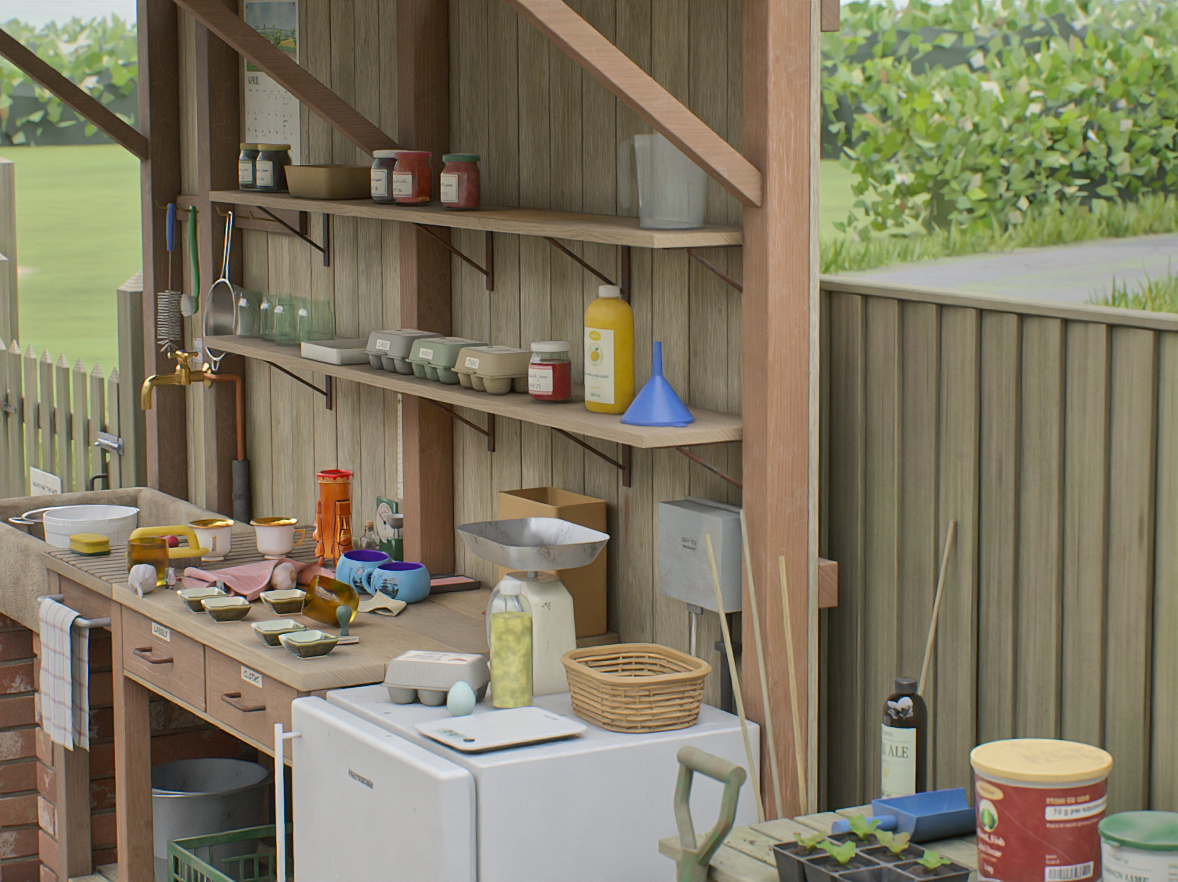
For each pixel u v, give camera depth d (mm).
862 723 4296
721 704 4384
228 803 5471
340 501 5340
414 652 4385
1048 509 3844
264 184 5523
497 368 4607
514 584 4268
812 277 4145
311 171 5244
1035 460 3871
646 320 4576
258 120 5980
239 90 6068
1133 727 3711
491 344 5075
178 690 4980
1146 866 3331
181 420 6472
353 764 4193
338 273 5663
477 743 4007
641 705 4119
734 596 4264
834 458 4321
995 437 3949
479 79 5053
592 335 4374
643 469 4615
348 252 5613
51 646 5401
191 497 6482
